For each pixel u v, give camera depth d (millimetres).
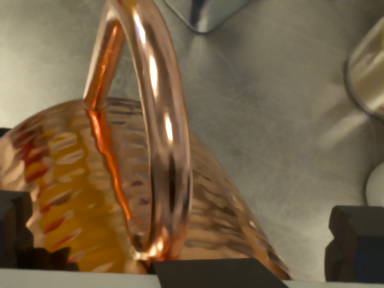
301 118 423
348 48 443
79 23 422
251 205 401
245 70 428
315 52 439
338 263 104
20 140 154
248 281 52
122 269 94
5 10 418
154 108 77
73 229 109
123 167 127
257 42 435
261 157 411
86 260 99
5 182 139
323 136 421
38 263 105
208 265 57
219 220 114
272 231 398
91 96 149
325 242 400
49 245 108
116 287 53
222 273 54
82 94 408
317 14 448
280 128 419
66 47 416
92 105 156
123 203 113
